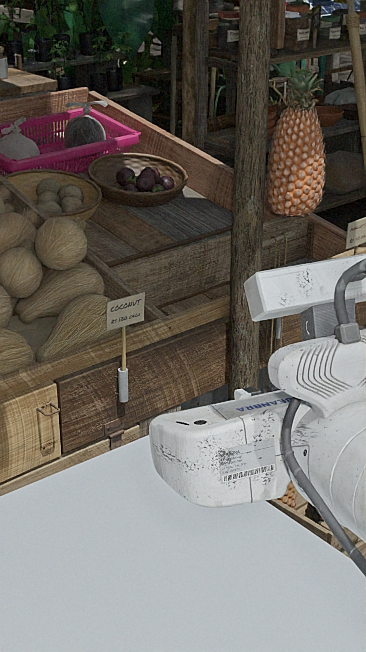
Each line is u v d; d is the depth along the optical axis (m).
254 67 1.980
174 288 2.449
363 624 1.187
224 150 4.600
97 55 5.871
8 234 2.171
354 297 0.571
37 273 2.109
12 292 2.107
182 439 0.588
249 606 1.215
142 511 1.391
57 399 2.007
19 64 3.708
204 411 0.639
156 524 1.364
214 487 0.588
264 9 1.935
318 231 2.700
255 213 2.114
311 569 1.278
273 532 1.348
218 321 2.257
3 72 3.513
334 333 0.574
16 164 2.853
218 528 1.356
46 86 3.488
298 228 2.693
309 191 2.086
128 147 3.170
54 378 2.003
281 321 2.313
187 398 2.260
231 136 4.686
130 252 2.668
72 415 2.036
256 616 1.199
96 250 2.658
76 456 2.084
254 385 2.312
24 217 2.224
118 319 1.998
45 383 1.978
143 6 6.198
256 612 1.205
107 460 1.509
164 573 1.270
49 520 1.371
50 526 1.359
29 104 3.245
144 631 1.175
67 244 2.112
